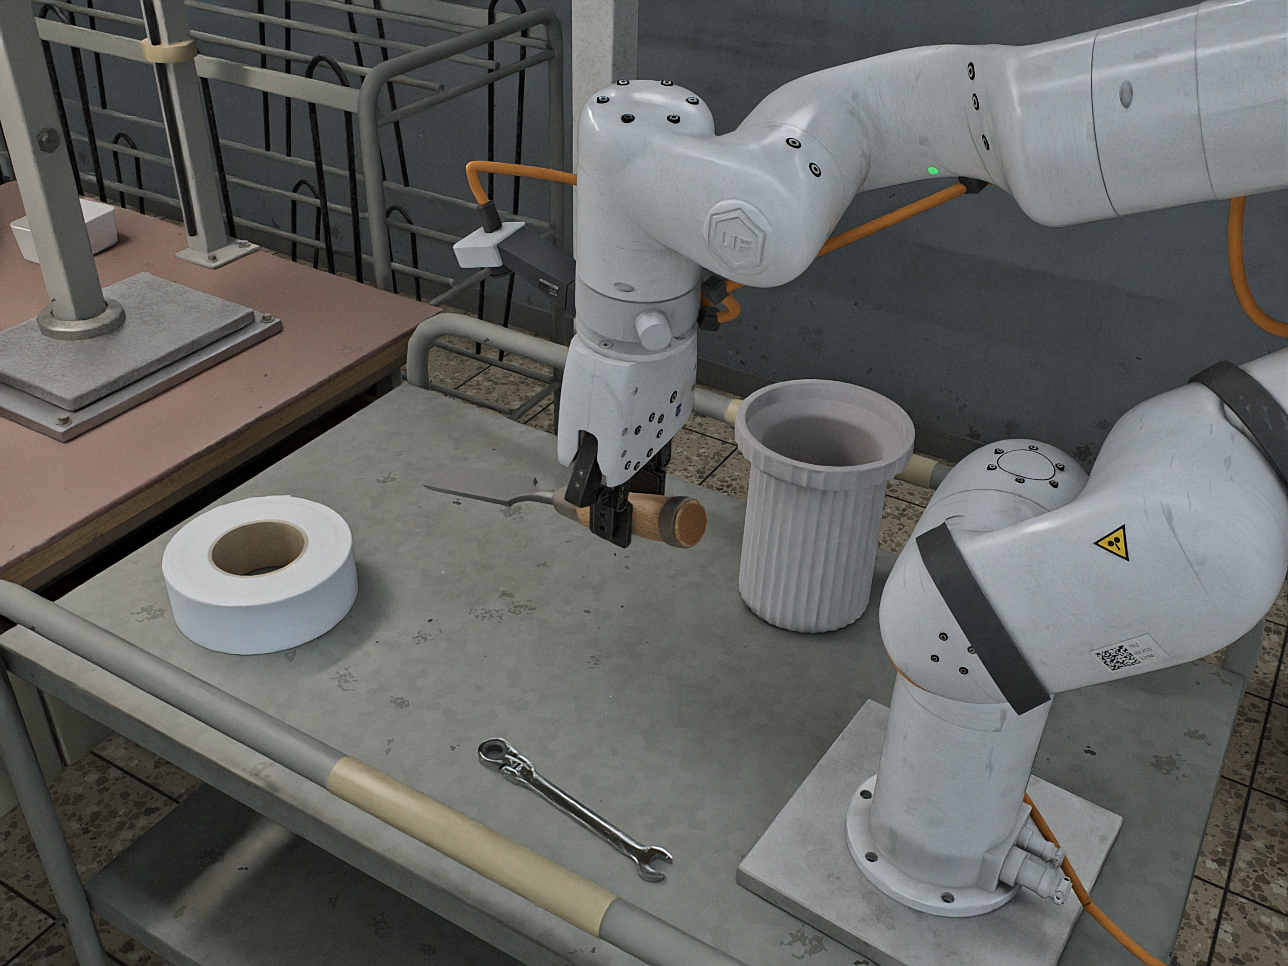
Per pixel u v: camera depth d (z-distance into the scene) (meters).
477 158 3.293
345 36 1.784
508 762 0.916
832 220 0.634
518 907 0.821
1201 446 0.564
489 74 1.671
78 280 1.327
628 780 0.916
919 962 0.775
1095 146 0.532
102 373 1.278
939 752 0.750
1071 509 0.567
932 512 0.669
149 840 1.252
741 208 0.607
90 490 1.155
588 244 0.687
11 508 1.127
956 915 0.802
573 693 0.991
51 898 1.871
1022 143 0.546
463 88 1.624
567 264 0.762
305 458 1.265
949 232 2.706
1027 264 2.649
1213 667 1.040
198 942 1.156
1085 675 0.595
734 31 2.742
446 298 1.731
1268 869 1.985
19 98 1.207
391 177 3.487
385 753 0.931
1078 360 2.693
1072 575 0.567
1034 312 2.692
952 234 2.704
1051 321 2.682
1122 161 0.531
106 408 1.252
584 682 1.002
